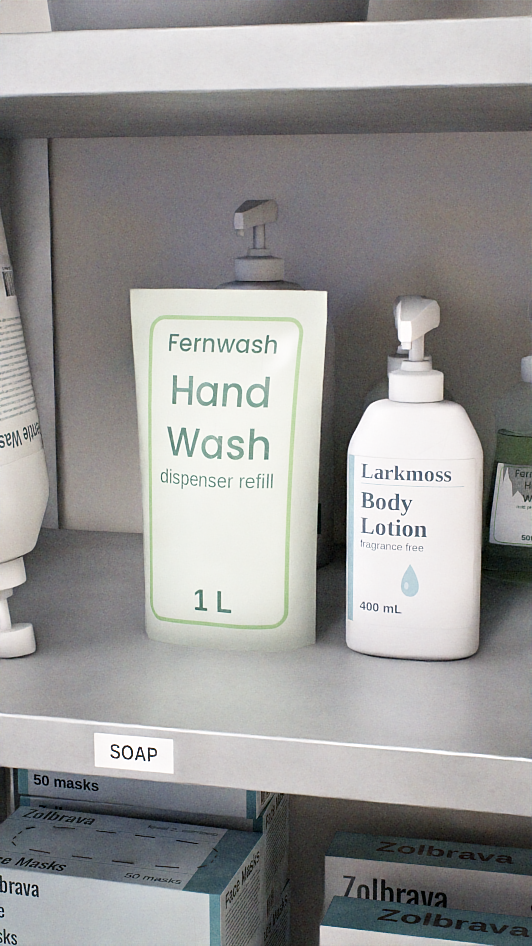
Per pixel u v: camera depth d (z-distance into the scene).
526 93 0.711
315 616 0.905
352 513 0.872
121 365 1.202
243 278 1.066
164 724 0.767
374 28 0.678
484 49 0.668
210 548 0.882
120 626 0.945
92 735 0.774
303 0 0.837
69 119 0.918
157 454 0.895
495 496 1.038
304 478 0.881
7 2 1.174
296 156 1.139
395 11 1.103
